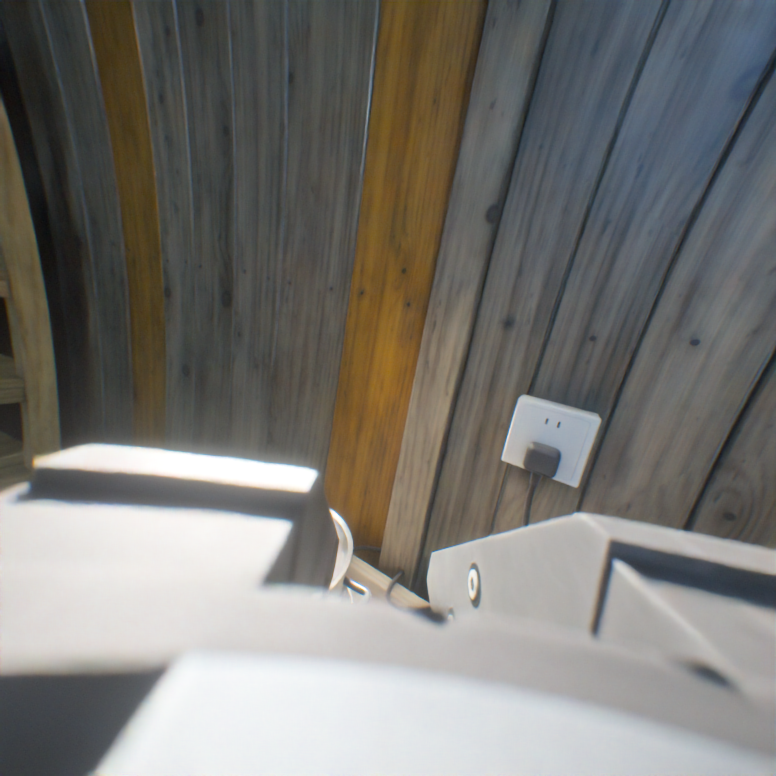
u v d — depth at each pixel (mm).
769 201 311
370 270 505
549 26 370
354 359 543
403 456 500
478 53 400
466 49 405
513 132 373
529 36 359
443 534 506
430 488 485
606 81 350
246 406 693
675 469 360
